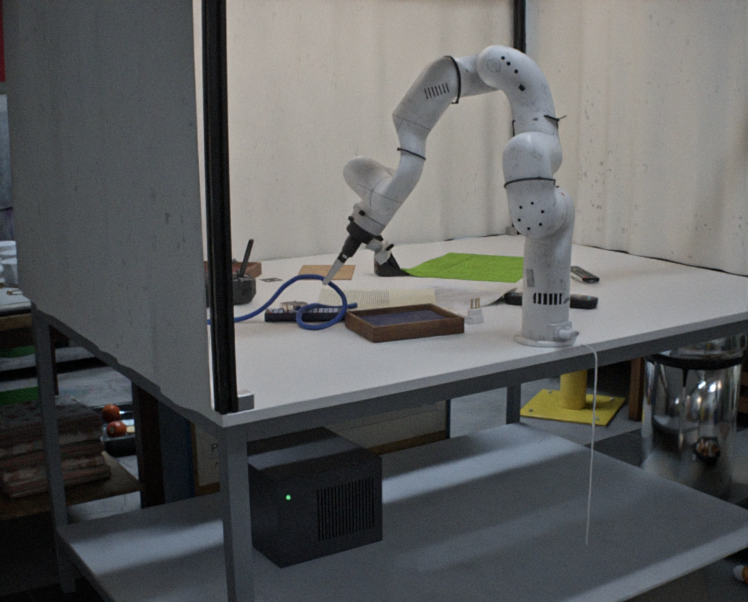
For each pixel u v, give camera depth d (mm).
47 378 2673
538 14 3343
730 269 2837
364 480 2636
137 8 1669
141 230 1828
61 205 2233
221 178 1577
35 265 2385
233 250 2979
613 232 3206
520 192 1948
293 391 1772
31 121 2310
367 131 3159
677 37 2894
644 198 3068
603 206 3226
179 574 2500
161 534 2728
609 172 3174
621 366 5183
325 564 2568
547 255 2029
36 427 2978
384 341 2098
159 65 1623
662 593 2849
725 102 2791
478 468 3214
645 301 2471
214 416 1668
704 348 3291
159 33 1613
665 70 2949
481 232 3484
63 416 3073
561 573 2505
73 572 2805
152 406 3060
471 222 3468
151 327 1851
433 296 2526
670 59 2931
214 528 2773
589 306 2382
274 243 3070
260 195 3015
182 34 1550
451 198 3411
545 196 1935
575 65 3246
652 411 3457
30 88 2296
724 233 2862
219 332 1615
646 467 3513
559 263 2033
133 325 1891
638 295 2540
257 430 1696
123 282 1891
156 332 1742
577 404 4468
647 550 2617
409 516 2859
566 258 2040
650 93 2992
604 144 3192
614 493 2997
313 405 1737
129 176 1836
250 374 1874
